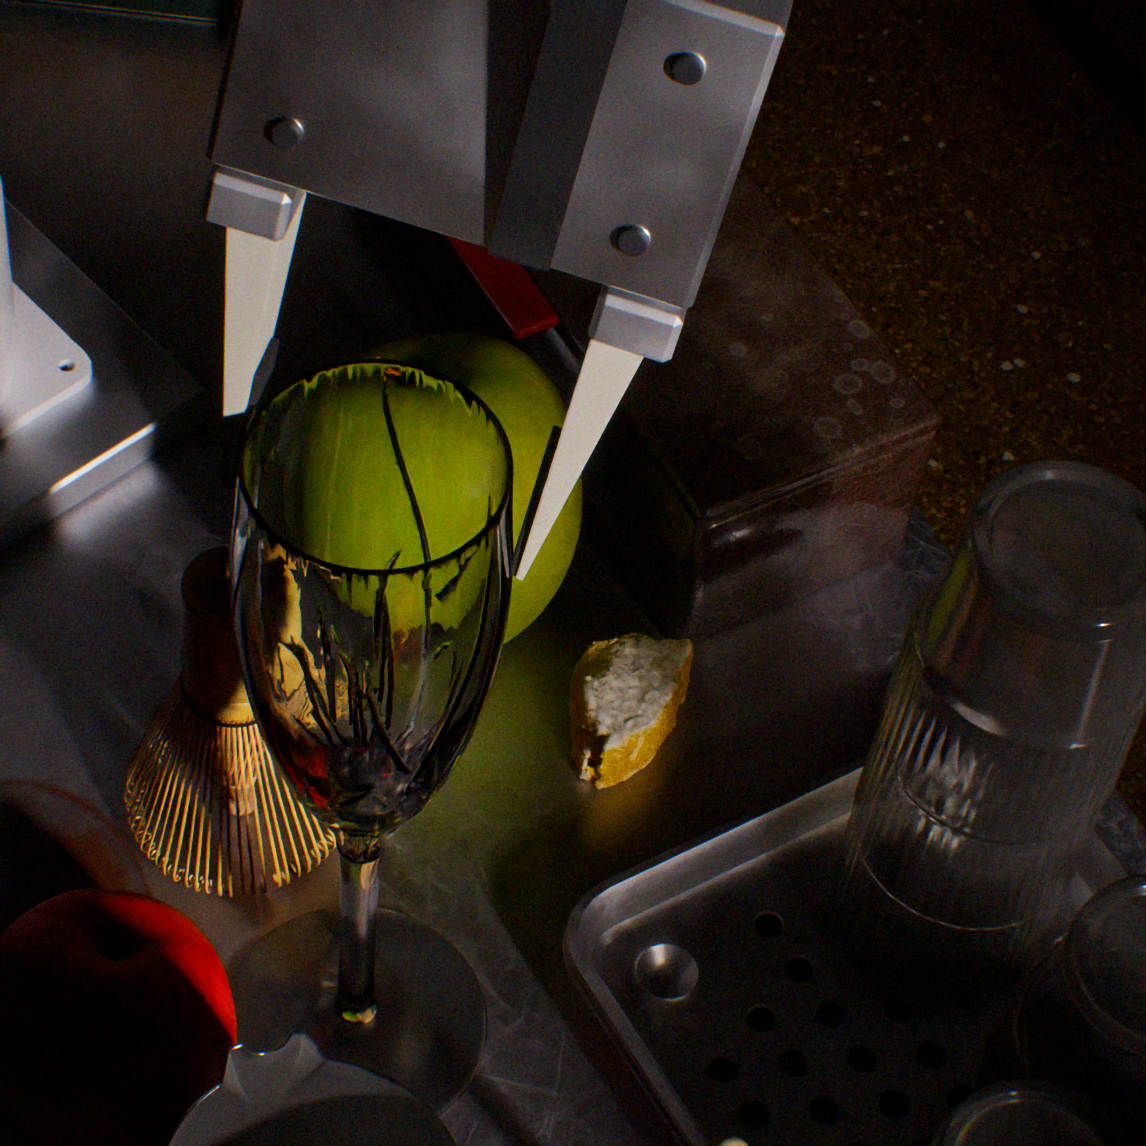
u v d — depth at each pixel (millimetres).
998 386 2236
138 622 855
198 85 998
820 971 794
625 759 824
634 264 531
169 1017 704
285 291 941
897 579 890
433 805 825
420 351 824
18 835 805
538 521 591
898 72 2450
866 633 876
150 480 888
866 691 863
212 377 916
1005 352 2259
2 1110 752
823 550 864
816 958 796
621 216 525
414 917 801
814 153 2378
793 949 797
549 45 491
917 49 2471
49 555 867
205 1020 712
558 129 506
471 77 511
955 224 2342
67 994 700
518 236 529
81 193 961
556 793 831
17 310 899
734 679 861
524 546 599
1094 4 2311
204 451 897
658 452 824
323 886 805
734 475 820
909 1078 775
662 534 841
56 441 874
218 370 918
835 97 2423
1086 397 2237
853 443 831
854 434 833
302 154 528
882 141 2395
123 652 847
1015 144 2409
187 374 896
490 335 909
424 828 819
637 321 545
